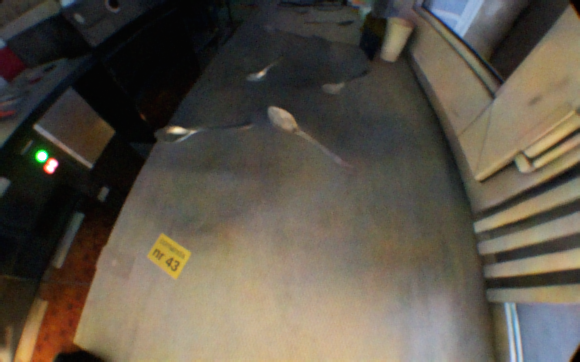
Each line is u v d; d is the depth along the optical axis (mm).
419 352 168
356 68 444
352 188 277
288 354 177
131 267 221
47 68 564
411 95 392
